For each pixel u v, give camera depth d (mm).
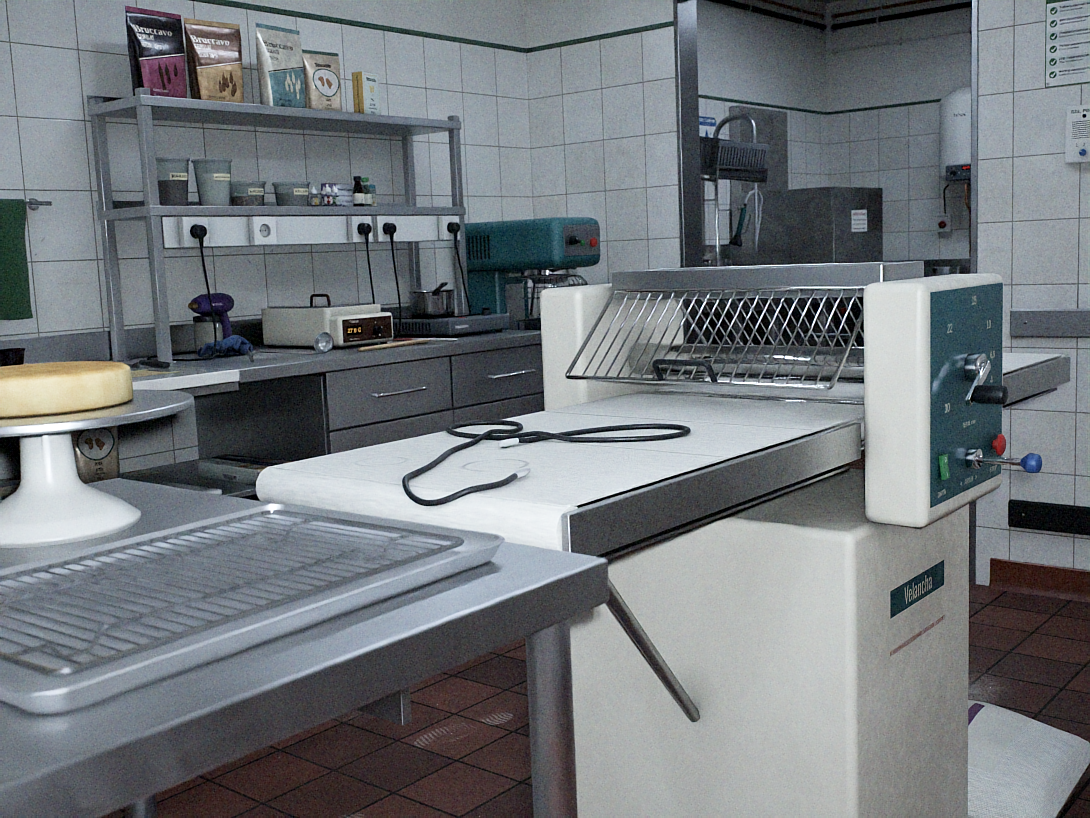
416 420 3569
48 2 3315
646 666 1982
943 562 1988
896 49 7437
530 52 4872
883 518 1752
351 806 2537
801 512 1862
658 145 4533
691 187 4529
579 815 2124
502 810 2489
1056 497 3750
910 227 7525
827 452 1670
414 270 4383
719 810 1924
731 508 1506
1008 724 2474
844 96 7695
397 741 2868
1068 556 3749
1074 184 3598
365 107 3976
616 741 2046
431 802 2539
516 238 4328
